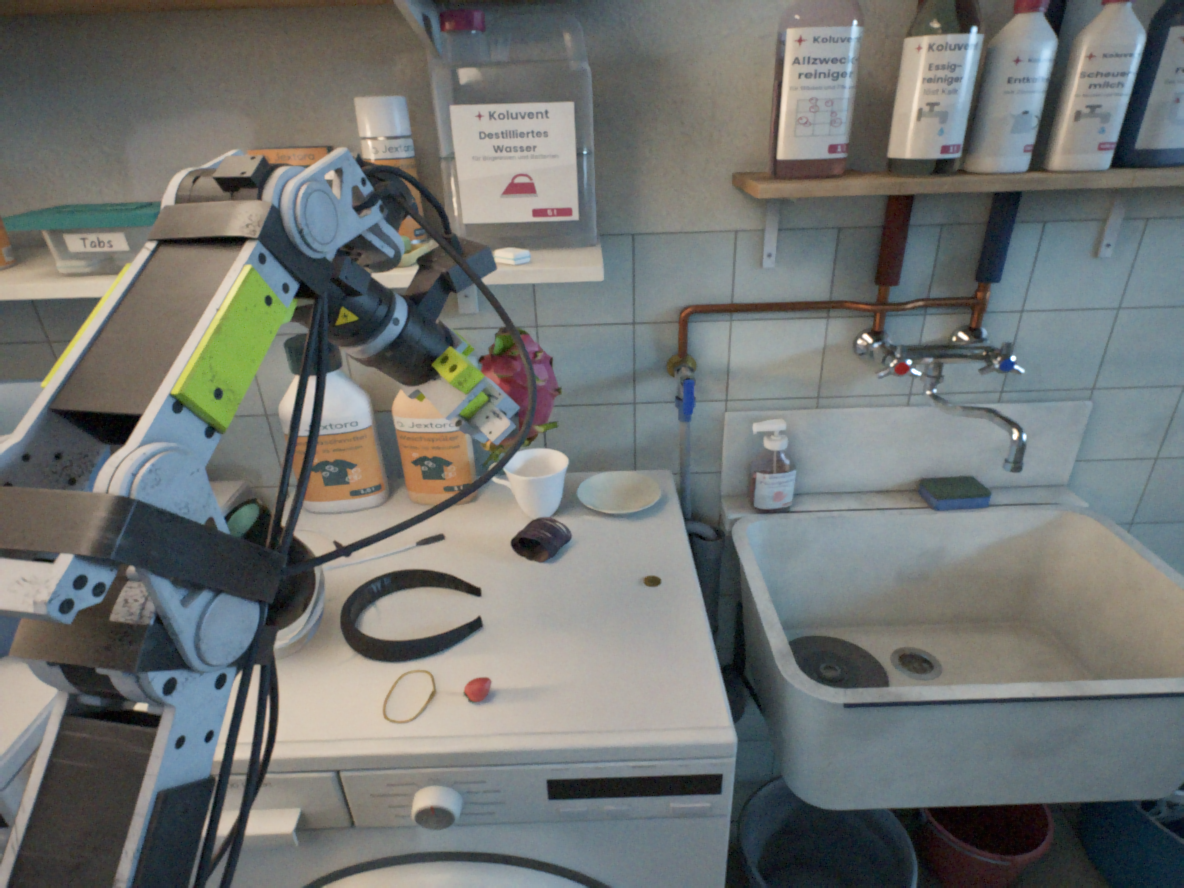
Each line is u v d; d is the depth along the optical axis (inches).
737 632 55.79
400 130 35.87
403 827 28.89
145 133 38.62
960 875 53.74
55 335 43.78
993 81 34.03
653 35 36.94
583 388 46.16
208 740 13.76
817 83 33.46
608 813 28.26
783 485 46.71
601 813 28.46
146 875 12.19
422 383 21.33
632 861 30.25
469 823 28.61
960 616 50.49
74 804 12.65
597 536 39.18
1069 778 37.13
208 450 13.26
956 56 32.20
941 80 32.71
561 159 33.66
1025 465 49.09
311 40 36.73
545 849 29.74
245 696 14.30
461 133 33.04
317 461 40.30
